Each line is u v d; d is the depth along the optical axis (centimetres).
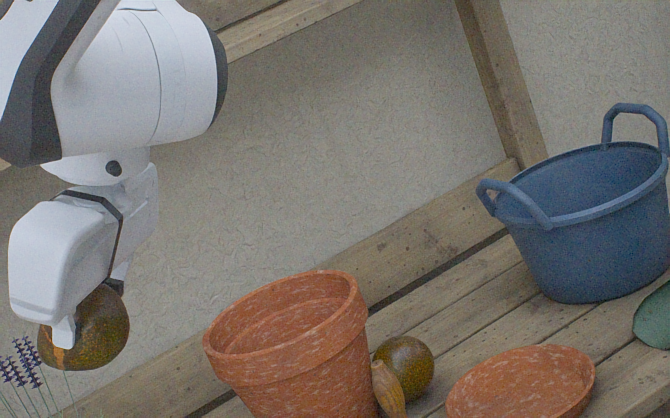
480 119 164.5
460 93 162.2
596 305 131.2
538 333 129.5
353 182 156.3
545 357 120.8
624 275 128.5
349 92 153.9
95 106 70.1
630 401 110.3
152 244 144.1
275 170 150.5
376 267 152.4
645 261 128.7
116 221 87.4
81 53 65.4
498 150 166.7
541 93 168.8
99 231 87.6
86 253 86.0
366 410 120.4
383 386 102.2
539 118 169.3
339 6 128.8
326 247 155.8
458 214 157.3
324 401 115.9
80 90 69.0
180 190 144.7
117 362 144.2
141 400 139.6
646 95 178.3
